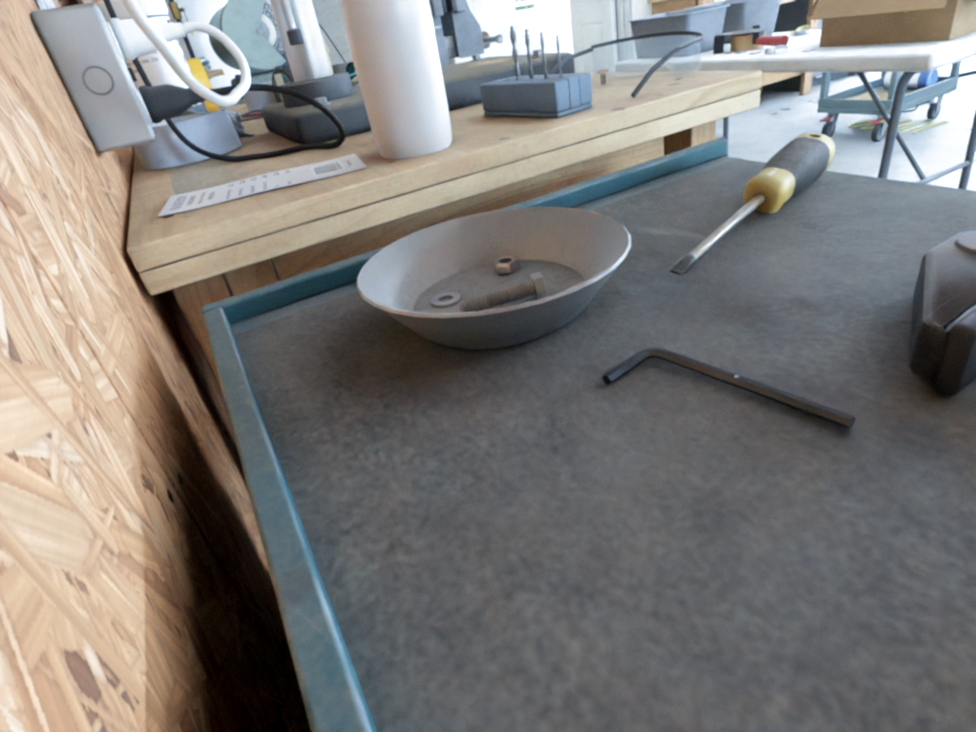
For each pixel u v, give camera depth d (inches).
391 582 6.81
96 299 10.68
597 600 6.18
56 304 8.17
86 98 18.76
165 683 6.30
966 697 4.85
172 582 8.02
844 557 6.14
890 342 9.26
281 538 6.94
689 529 6.77
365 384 10.77
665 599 6.06
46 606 4.62
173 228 16.57
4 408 5.33
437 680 5.71
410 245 13.64
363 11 17.59
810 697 5.04
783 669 5.27
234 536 14.42
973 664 5.06
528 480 7.90
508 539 7.08
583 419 8.84
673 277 12.53
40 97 13.70
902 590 5.73
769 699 5.08
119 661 5.46
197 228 16.12
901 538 6.22
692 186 17.69
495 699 5.46
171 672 6.60
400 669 5.87
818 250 12.52
